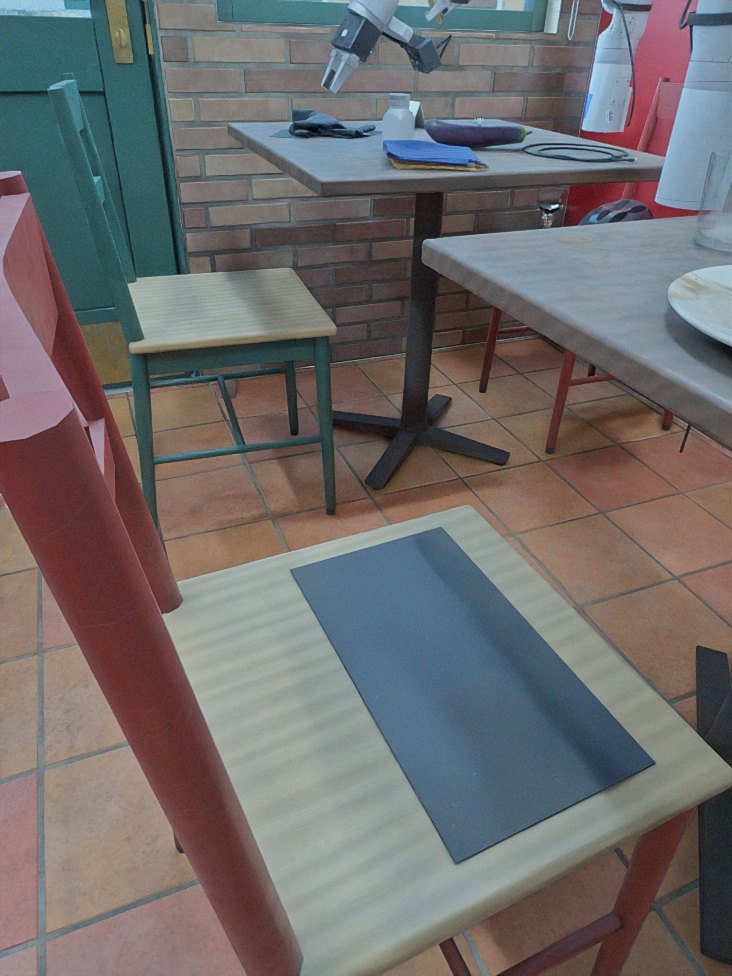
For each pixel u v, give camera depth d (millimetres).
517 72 1998
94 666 221
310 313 1373
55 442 171
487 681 603
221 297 1439
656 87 1866
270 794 511
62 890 883
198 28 1648
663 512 1622
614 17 1524
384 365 2289
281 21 1756
